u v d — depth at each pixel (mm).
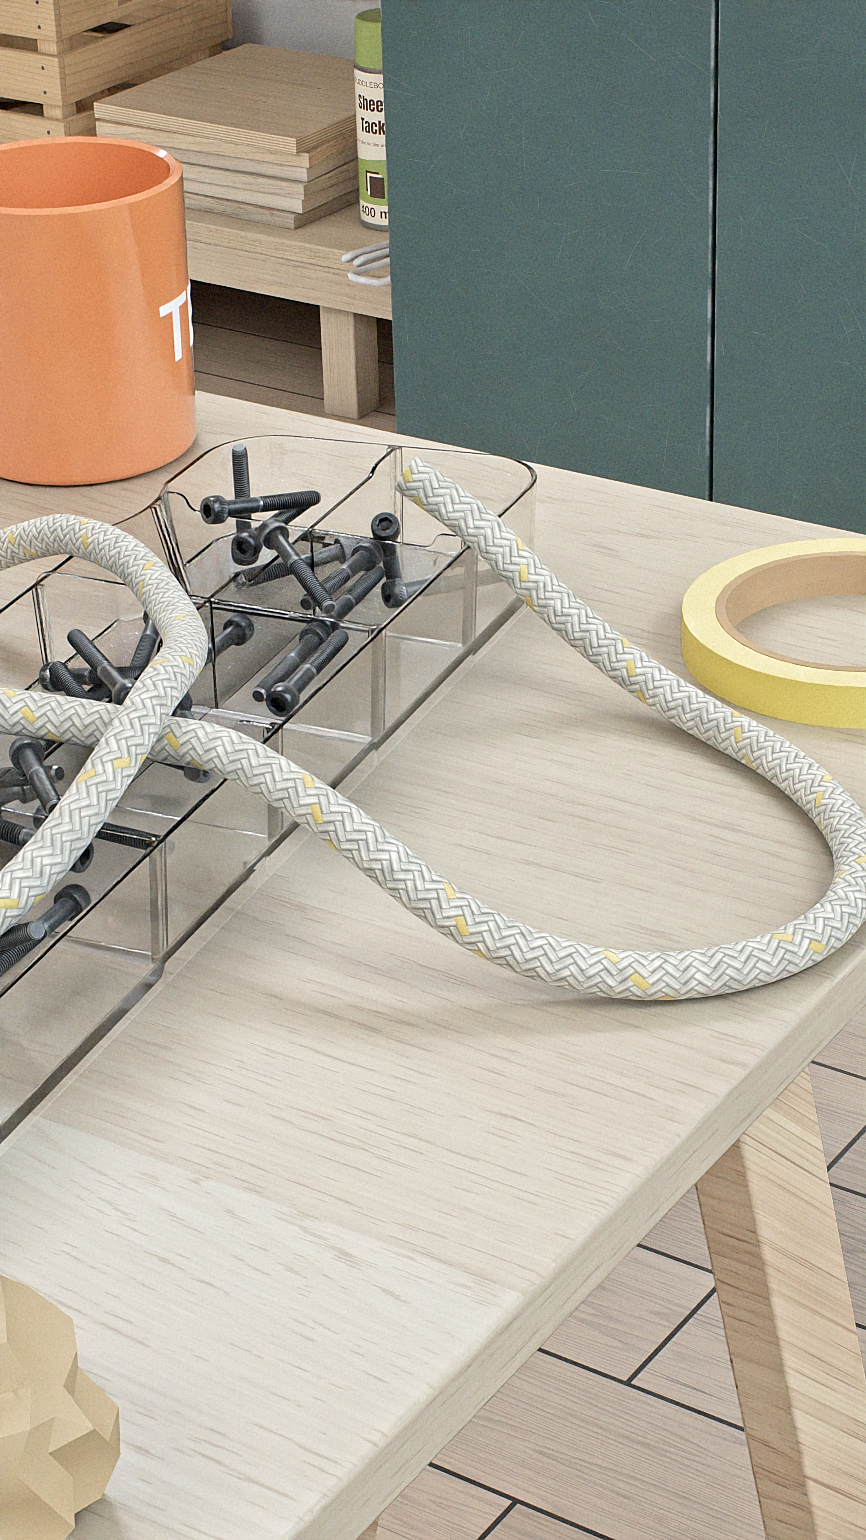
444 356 2555
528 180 2438
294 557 898
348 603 920
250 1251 674
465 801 848
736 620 939
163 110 3092
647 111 2353
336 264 2990
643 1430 1743
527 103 2410
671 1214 1919
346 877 814
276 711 844
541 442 2535
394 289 2556
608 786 853
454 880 811
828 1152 1971
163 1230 681
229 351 3262
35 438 1038
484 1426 1750
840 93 2256
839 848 800
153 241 1022
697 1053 736
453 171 2475
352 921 794
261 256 3038
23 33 3123
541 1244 673
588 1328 1824
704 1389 1772
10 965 751
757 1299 1018
